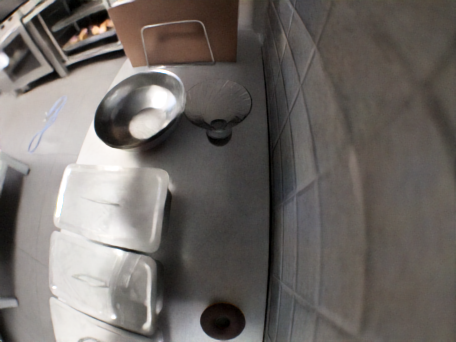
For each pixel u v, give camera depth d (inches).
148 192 14.01
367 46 4.85
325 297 7.06
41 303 16.50
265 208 17.54
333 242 7.60
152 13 16.86
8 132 32.66
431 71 2.34
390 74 4.03
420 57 2.57
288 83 16.59
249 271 15.29
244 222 17.04
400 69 3.52
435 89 2.38
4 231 20.80
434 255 2.25
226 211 17.44
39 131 31.47
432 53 2.09
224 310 12.66
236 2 16.05
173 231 16.64
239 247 16.16
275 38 21.55
